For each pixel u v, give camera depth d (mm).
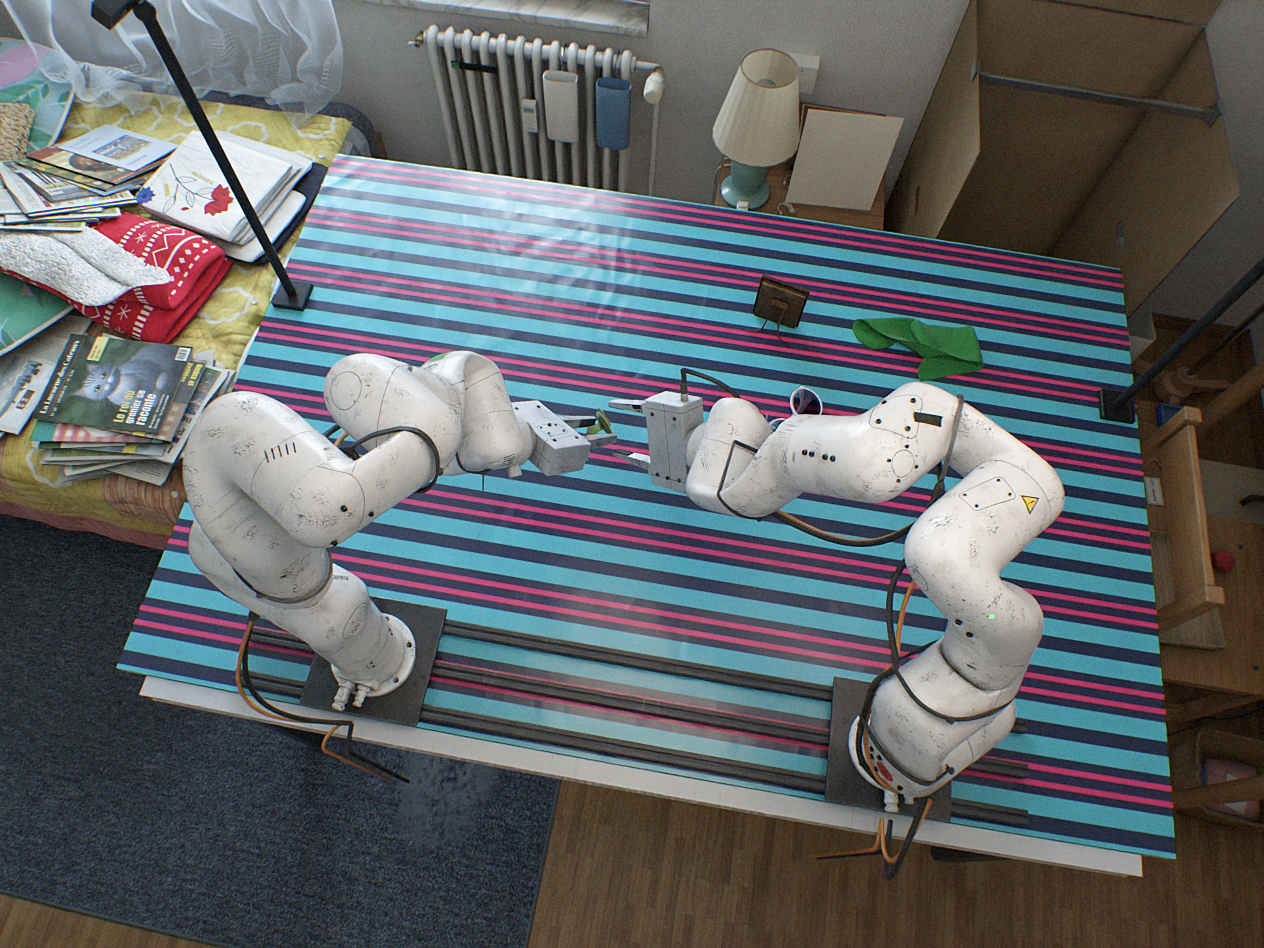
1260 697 1717
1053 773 1220
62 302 1876
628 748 1211
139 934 1866
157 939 1863
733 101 1800
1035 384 1503
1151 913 1917
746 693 1263
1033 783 1214
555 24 2032
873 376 1504
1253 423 2459
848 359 1518
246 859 1935
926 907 1920
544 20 2027
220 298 1967
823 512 1390
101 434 1709
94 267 1861
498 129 2292
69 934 1862
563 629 1300
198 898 1897
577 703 1253
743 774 1195
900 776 907
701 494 1007
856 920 1907
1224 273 2377
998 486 754
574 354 1512
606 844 1968
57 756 2021
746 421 1021
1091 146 2049
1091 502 1406
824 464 827
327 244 1610
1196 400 2512
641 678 1270
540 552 1353
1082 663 1290
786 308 1489
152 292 1819
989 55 1889
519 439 1062
